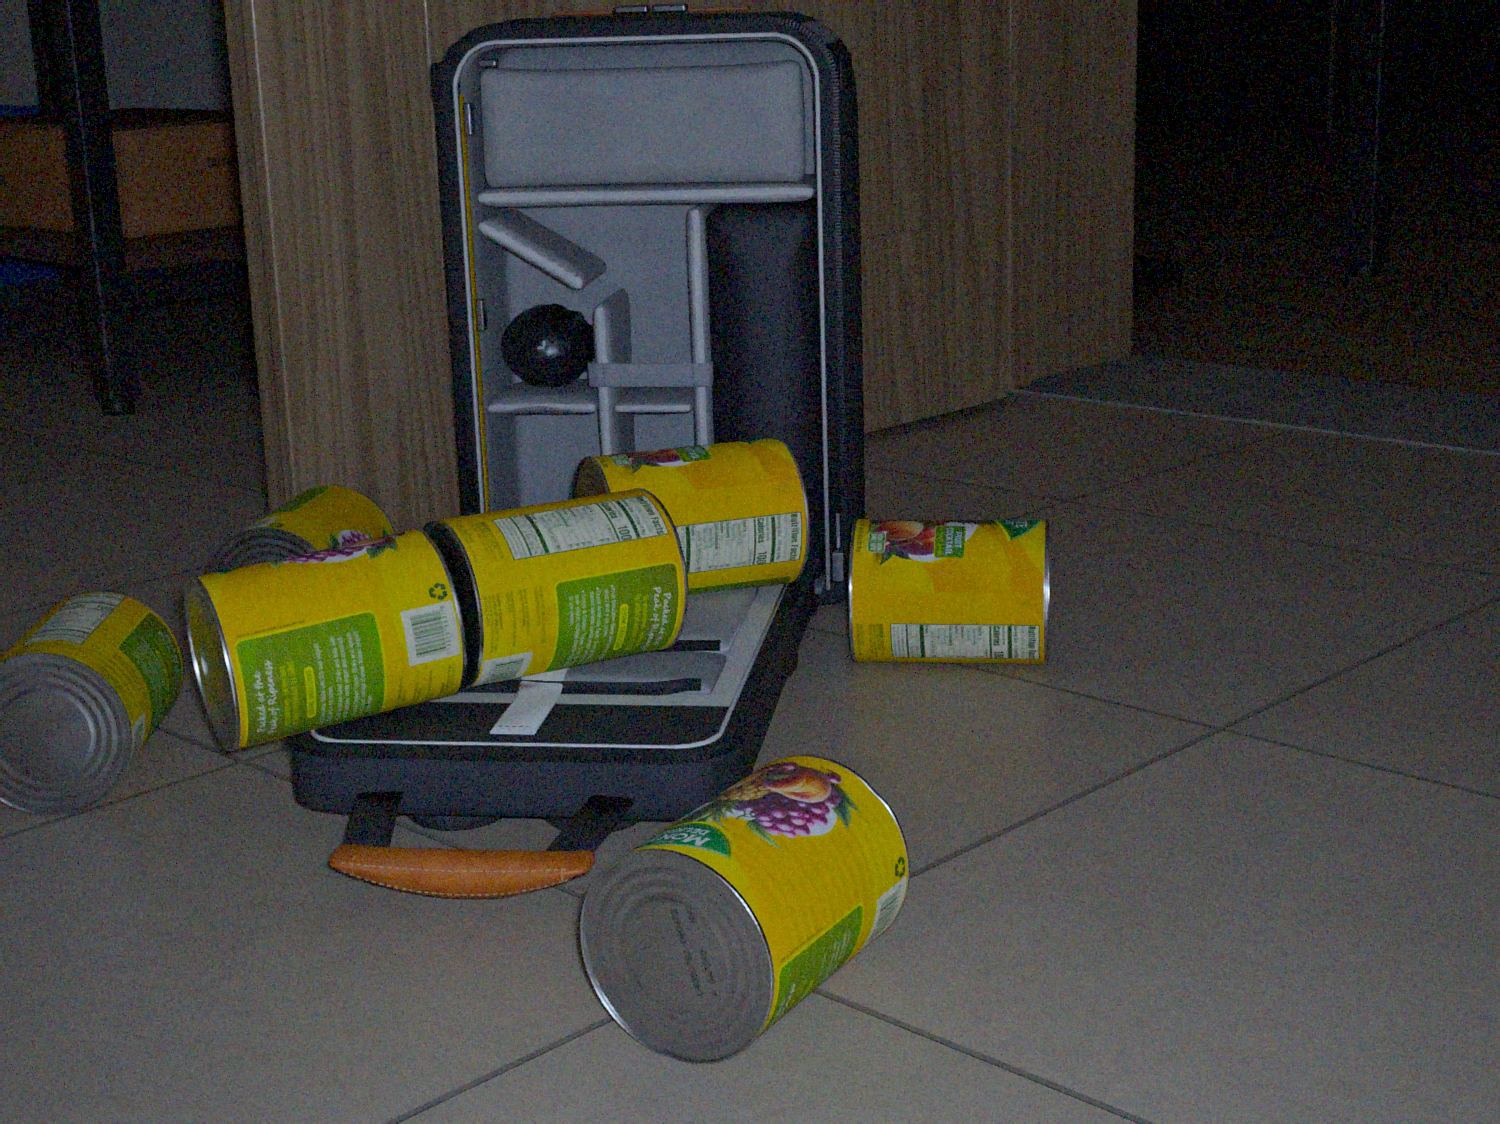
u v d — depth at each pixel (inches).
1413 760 38.84
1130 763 39.11
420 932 33.06
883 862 30.37
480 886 33.08
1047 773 38.75
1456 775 38.07
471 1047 29.43
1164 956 31.47
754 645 40.83
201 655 36.95
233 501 61.57
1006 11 67.98
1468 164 148.18
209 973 31.92
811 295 47.90
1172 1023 29.48
